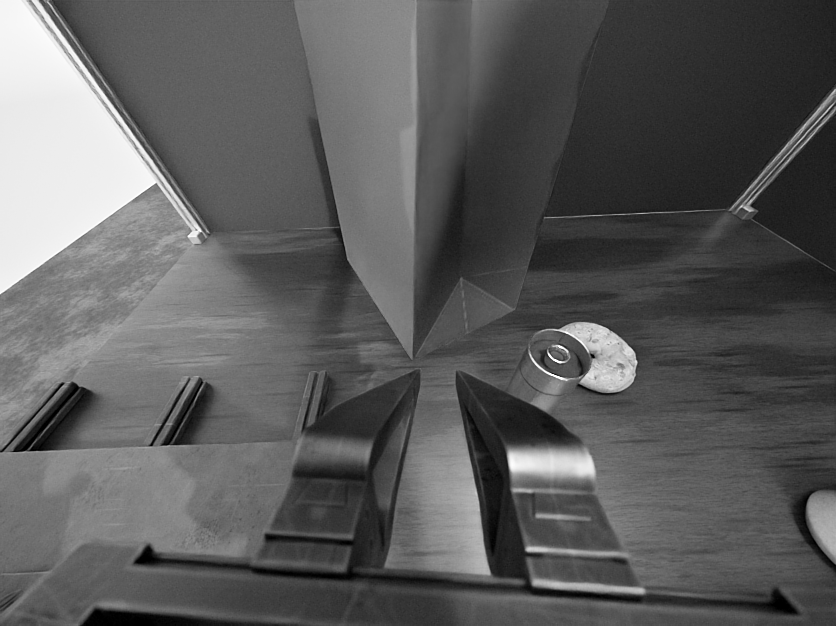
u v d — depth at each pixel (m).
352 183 0.301
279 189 0.500
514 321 0.383
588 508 0.059
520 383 0.232
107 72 0.373
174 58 0.365
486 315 0.373
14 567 0.206
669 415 0.291
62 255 1.888
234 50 0.361
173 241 1.962
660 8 0.345
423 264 0.248
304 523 0.058
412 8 0.128
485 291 0.352
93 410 0.315
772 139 0.463
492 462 0.100
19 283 1.700
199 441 0.288
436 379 0.328
